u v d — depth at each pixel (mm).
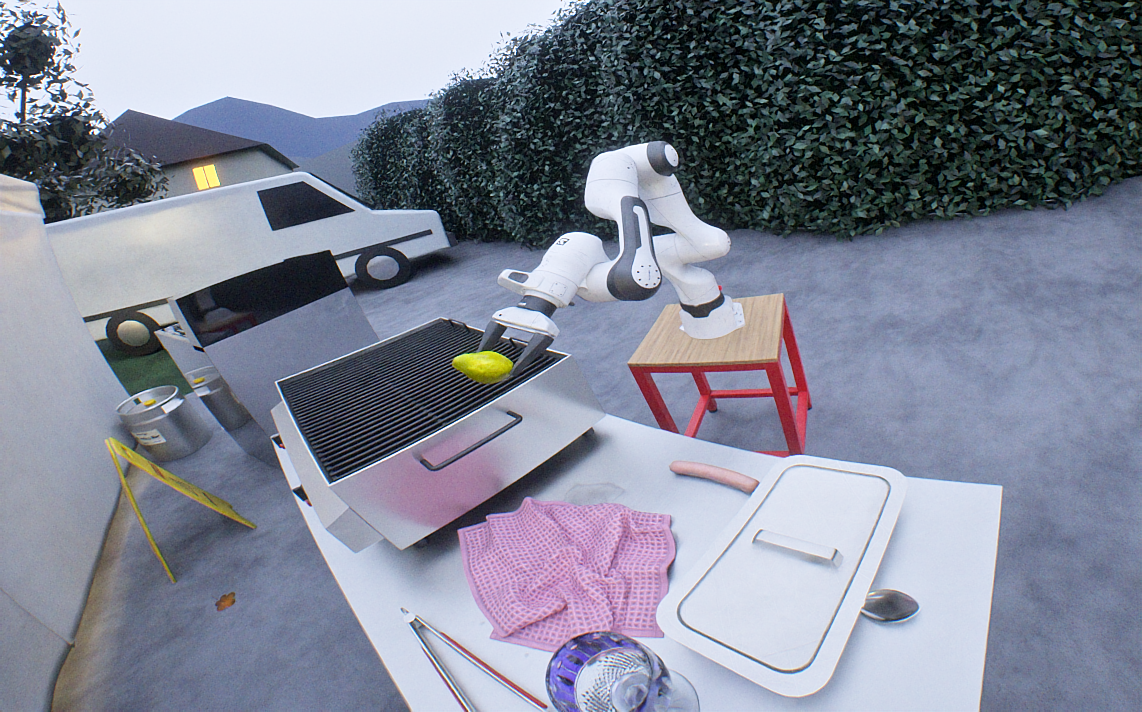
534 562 305
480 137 5240
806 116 2523
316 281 1606
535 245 5334
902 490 269
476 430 484
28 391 665
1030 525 347
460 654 151
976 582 134
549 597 242
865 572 176
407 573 285
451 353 760
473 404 537
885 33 2207
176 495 826
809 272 2362
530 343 576
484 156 5323
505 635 181
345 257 4322
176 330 1283
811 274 2323
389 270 4531
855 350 1399
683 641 144
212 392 1121
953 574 153
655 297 2675
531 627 195
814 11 2510
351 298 1724
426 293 3995
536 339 580
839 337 1542
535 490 476
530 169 4714
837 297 1922
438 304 3531
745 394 1217
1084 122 1694
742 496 382
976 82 2118
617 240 4446
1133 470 329
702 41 3028
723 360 878
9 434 463
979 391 866
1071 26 1577
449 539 362
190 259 3384
